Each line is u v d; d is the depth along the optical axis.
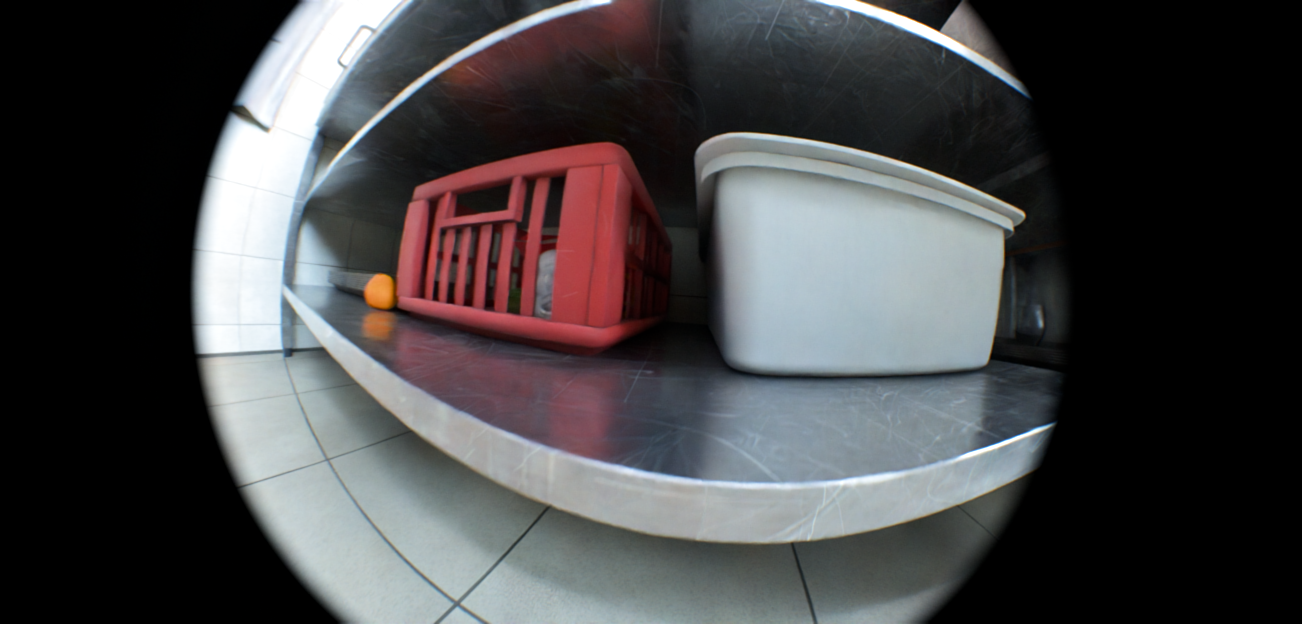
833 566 0.128
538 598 0.119
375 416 0.318
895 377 0.136
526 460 0.069
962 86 0.062
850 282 0.144
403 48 0.233
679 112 0.235
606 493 0.063
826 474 0.052
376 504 0.148
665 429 0.089
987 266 0.098
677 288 0.717
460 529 0.174
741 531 0.052
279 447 0.112
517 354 0.179
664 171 0.377
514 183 0.210
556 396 0.112
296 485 0.091
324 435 0.196
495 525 0.199
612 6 0.112
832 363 0.149
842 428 0.078
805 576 0.129
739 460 0.067
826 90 0.151
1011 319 0.293
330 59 0.277
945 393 0.084
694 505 0.056
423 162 0.320
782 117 0.208
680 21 0.122
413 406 0.085
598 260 0.186
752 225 0.161
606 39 0.145
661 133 0.278
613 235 0.189
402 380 0.089
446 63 0.150
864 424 0.077
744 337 0.168
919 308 0.127
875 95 0.129
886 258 0.135
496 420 0.079
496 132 0.272
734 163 0.152
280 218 0.310
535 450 0.069
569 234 0.192
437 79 0.159
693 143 0.292
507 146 0.309
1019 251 0.225
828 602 0.088
